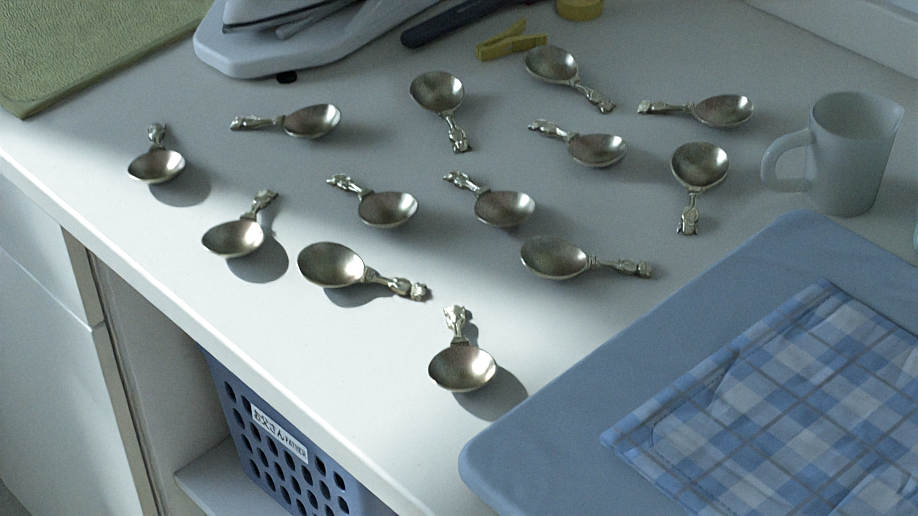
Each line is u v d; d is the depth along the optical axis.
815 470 0.773
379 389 0.869
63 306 1.217
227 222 0.982
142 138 1.079
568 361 0.883
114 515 1.451
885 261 0.910
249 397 1.181
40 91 1.125
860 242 0.925
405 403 0.859
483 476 0.780
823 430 0.795
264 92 1.124
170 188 1.030
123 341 1.201
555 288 0.936
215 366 1.202
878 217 0.985
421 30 1.165
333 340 0.903
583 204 1.004
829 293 0.883
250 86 1.131
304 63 1.135
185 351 1.259
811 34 1.170
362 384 0.872
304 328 0.912
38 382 1.417
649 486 0.772
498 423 0.811
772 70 1.130
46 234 1.149
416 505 0.801
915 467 0.773
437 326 0.911
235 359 0.904
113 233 0.992
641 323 0.871
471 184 1.012
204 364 1.286
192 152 1.064
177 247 0.978
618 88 1.116
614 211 0.997
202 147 1.068
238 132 1.082
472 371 0.875
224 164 1.051
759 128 1.070
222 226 0.980
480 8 1.191
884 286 0.892
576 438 0.800
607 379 0.835
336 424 0.847
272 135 1.078
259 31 1.154
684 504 0.759
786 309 0.870
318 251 0.954
